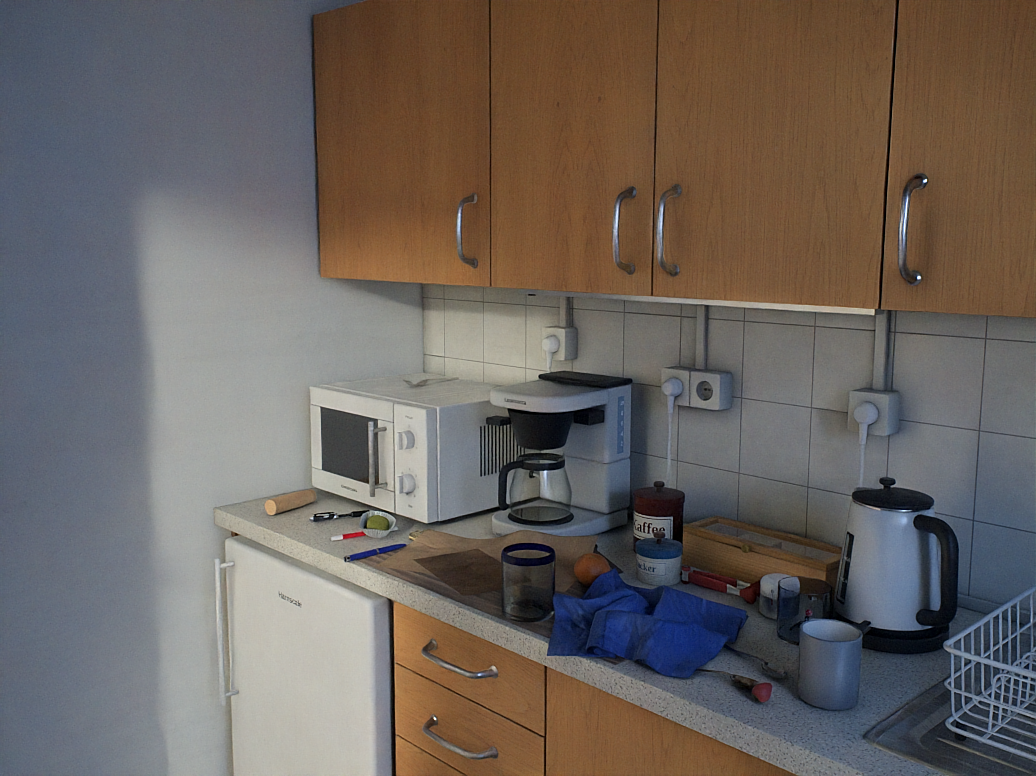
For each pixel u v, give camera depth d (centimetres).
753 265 154.8
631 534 209.4
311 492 232.1
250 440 235.0
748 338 194.5
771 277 152.7
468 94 197.2
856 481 181.3
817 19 143.4
